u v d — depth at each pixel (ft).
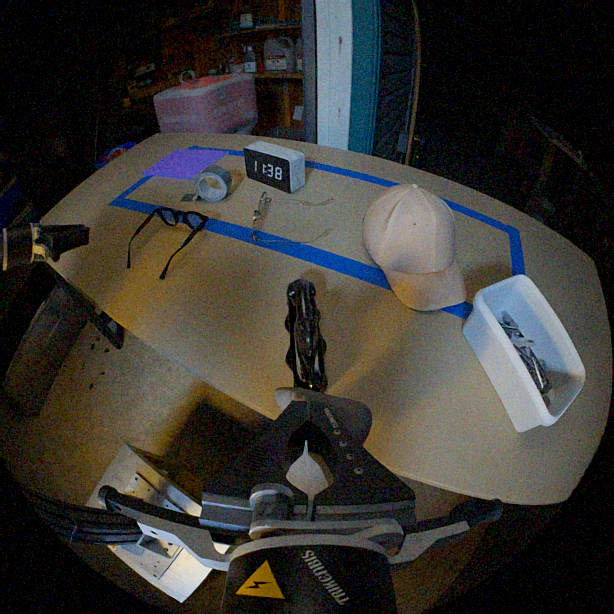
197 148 2.761
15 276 5.646
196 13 3.474
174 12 3.808
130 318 1.413
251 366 1.244
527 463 0.853
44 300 3.425
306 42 2.199
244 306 1.439
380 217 1.446
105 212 2.117
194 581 1.235
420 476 0.922
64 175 5.705
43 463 2.794
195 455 3.262
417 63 2.634
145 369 4.005
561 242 1.783
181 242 1.763
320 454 0.467
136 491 1.650
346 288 1.489
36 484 2.444
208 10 3.271
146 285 1.552
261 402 1.144
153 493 1.660
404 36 2.616
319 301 1.444
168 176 2.359
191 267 1.619
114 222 1.995
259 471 0.354
